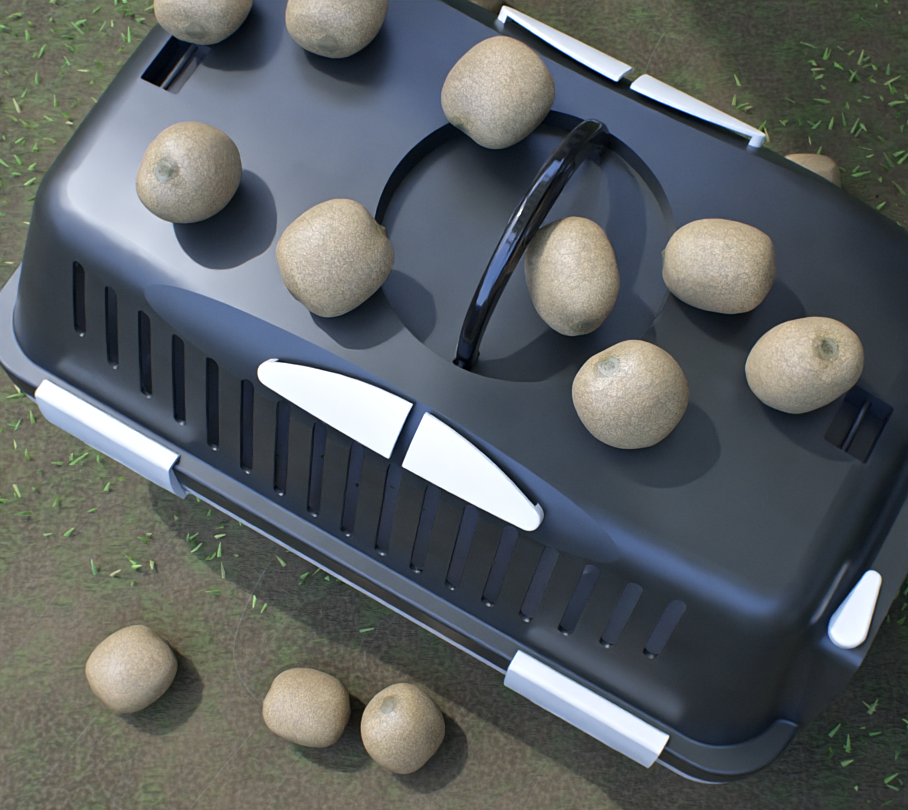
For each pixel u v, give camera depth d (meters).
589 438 0.689
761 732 0.765
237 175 0.707
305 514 0.796
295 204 0.725
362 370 0.699
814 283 0.719
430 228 0.734
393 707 0.877
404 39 0.759
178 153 0.680
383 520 0.960
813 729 0.921
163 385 0.771
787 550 0.680
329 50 0.735
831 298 0.717
